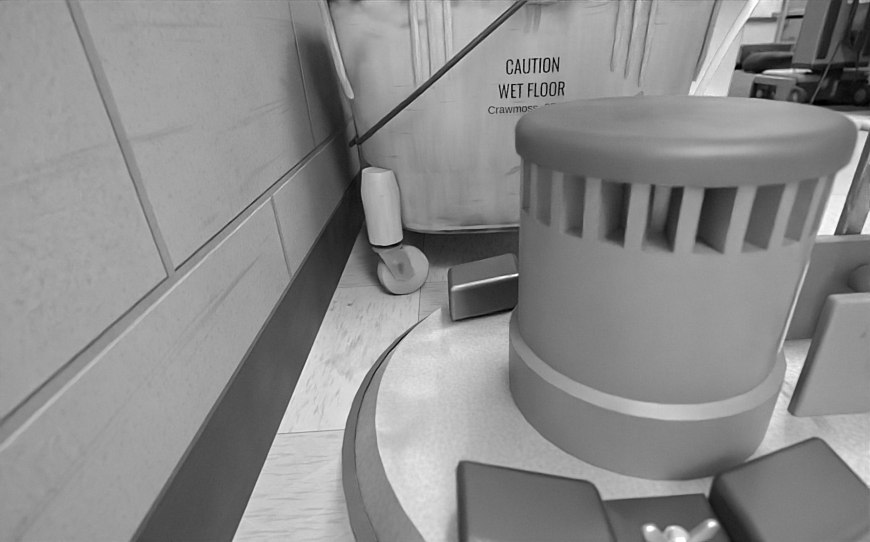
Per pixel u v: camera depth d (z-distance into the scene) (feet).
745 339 0.830
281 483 1.330
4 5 0.657
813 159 0.680
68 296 0.737
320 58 2.393
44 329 0.690
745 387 0.895
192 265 1.095
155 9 1.010
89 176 0.795
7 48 0.657
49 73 0.726
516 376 1.116
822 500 0.748
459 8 1.634
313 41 2.278
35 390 0.670
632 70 1.775
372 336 1.980
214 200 1.217
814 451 0.834
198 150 1.152
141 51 0.954
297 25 2.032
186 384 1.043
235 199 1.338
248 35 1.498
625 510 0.811
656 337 0.827
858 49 6.242
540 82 1.772
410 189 2.037
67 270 0.738
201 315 1.121
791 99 6.751
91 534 0.754
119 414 0.832
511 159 1.922
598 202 0.772
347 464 1.104
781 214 0.724
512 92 1.784
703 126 0.757
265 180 1.568
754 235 0.767
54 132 0.729
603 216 0.798
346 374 1.758
